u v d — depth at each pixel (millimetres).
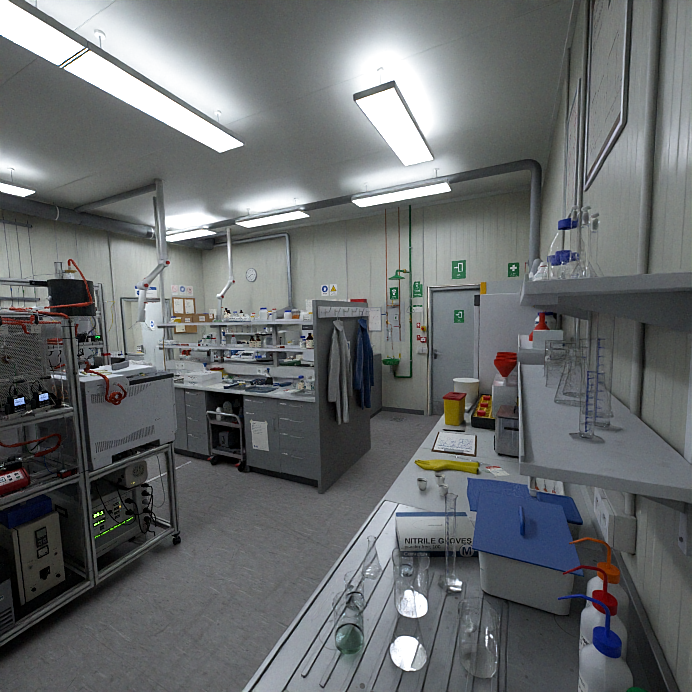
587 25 1563
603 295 595
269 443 3450
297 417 3262
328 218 5965
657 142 753
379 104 2392
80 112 2778
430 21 1994
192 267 7324
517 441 1739
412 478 1569
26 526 1844
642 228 781
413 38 2114
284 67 2333
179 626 1848
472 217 4992
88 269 5553
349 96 2658
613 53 1113
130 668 1631
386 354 5789
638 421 765
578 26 1872
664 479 504
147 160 3640
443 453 1841
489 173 3744
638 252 793
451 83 2537
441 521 1124
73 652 1717
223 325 4472
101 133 3096
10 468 1766
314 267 6269
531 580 856
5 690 1546
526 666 726
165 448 2430
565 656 745
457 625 822
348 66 2338
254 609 1944
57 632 1830
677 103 660
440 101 2749
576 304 614
